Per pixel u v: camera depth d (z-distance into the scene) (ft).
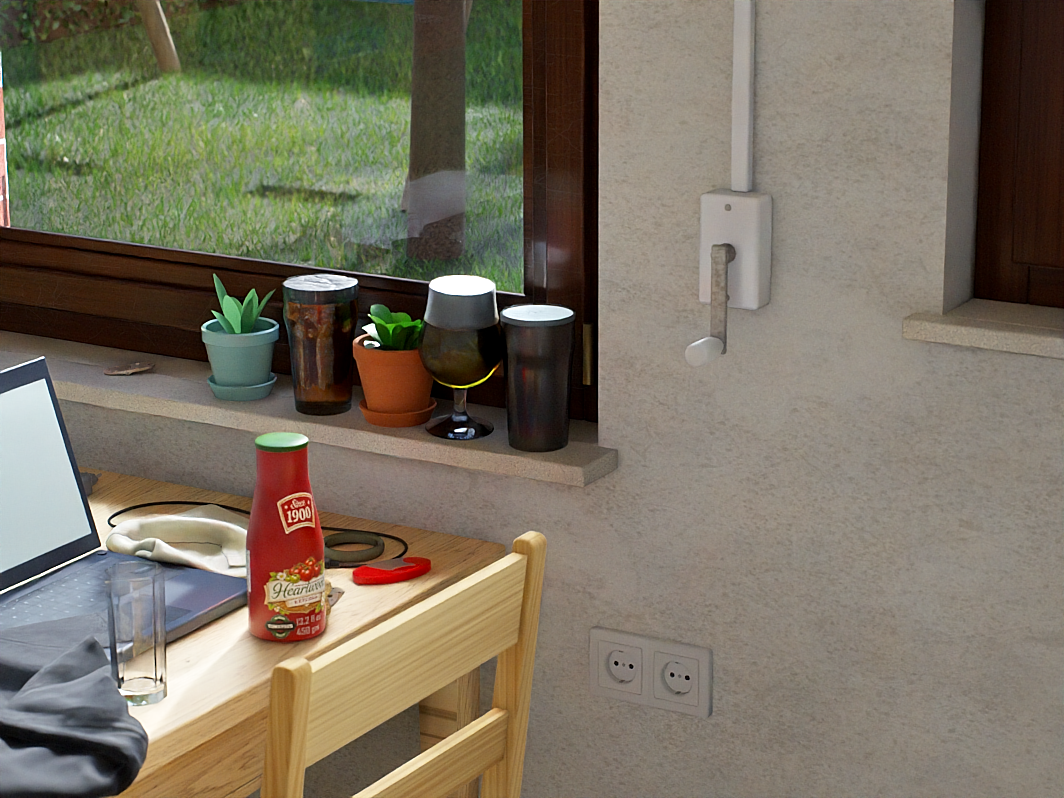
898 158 9.019
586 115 9.792
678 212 9.487
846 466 9.390
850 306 9.237
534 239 10.075
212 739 8.785
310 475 10.587
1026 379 8.974
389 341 10.088
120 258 11.105
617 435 9.831
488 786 9.112
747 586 9.705
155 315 11.004
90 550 9.803
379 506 10.453
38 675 8.586
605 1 9.435
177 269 10.965
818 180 9.186
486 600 8.629
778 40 9.138
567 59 9.755
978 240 9.225
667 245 9.541
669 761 10.053
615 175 9.580
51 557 9.629
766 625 9.703
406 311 10.444
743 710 9.837
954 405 9.128
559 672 10.209
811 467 9.460
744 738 9.863
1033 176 8.998
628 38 9.424
